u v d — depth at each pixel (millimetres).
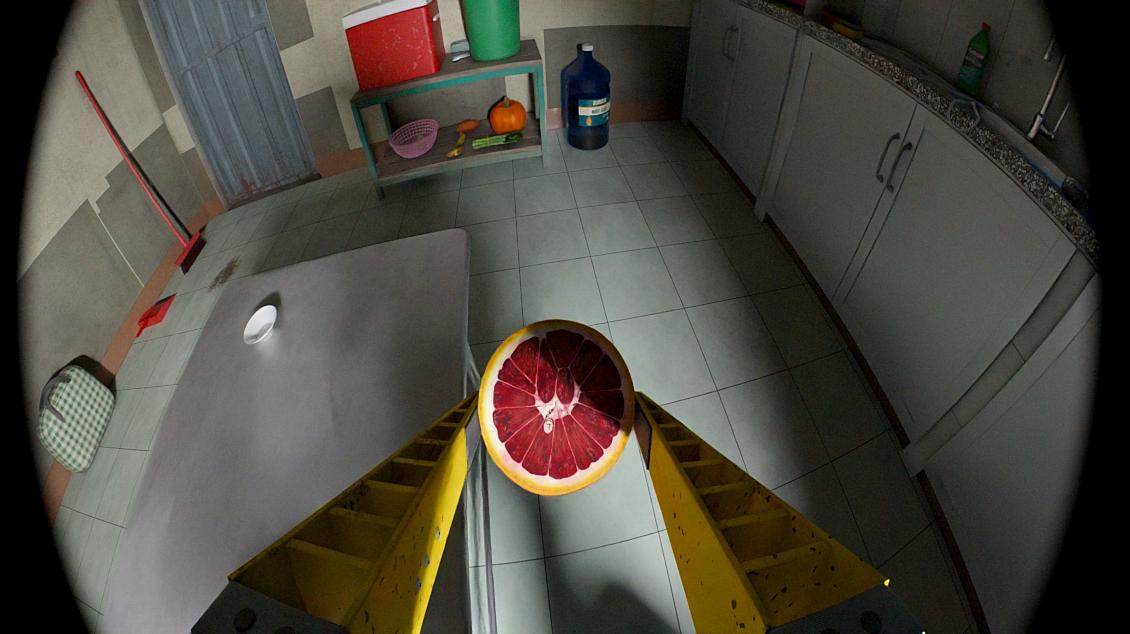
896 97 697
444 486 99
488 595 606
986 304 505
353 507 80
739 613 52
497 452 136
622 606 696
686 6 1790
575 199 1679
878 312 888
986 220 487
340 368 494
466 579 327
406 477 98
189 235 1759
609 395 150
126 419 930
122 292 1173
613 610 692
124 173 1169
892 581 596
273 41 1544
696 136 2096
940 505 638
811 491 798
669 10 1801
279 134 1894
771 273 1323
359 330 540
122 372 1095
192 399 449
